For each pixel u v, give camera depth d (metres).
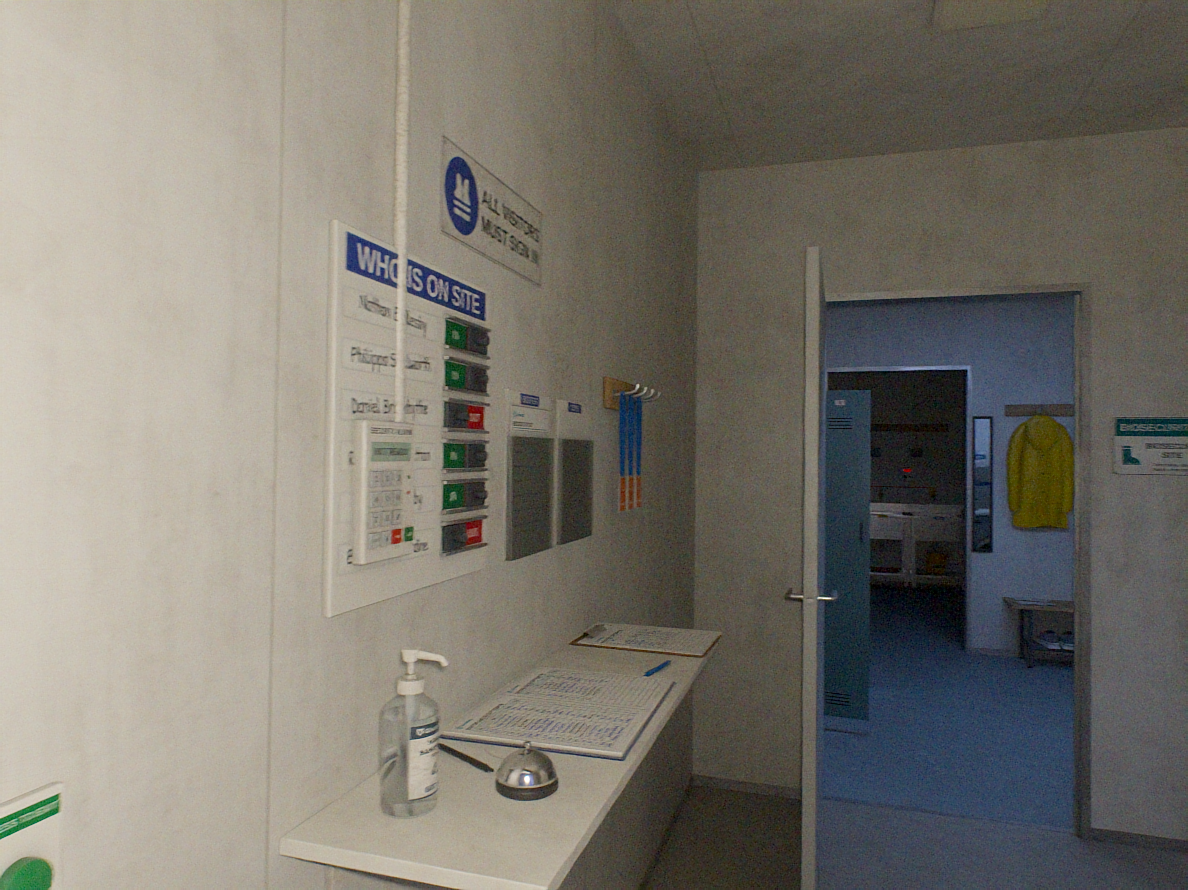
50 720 0.660
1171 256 3.018
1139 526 3.029
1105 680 3.051
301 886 0.969
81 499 0.686
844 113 2.933
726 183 3.528
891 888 2.689
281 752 0.933
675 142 3.076
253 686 0.888
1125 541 3.042
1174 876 2.790
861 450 4.195
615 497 2.296
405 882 1.201
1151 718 3.004
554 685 1.514
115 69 0.715
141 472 0.744
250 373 0.880
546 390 1.757
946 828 3.127
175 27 0.779
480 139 1.431
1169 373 3.011
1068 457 5.682
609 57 2.209
